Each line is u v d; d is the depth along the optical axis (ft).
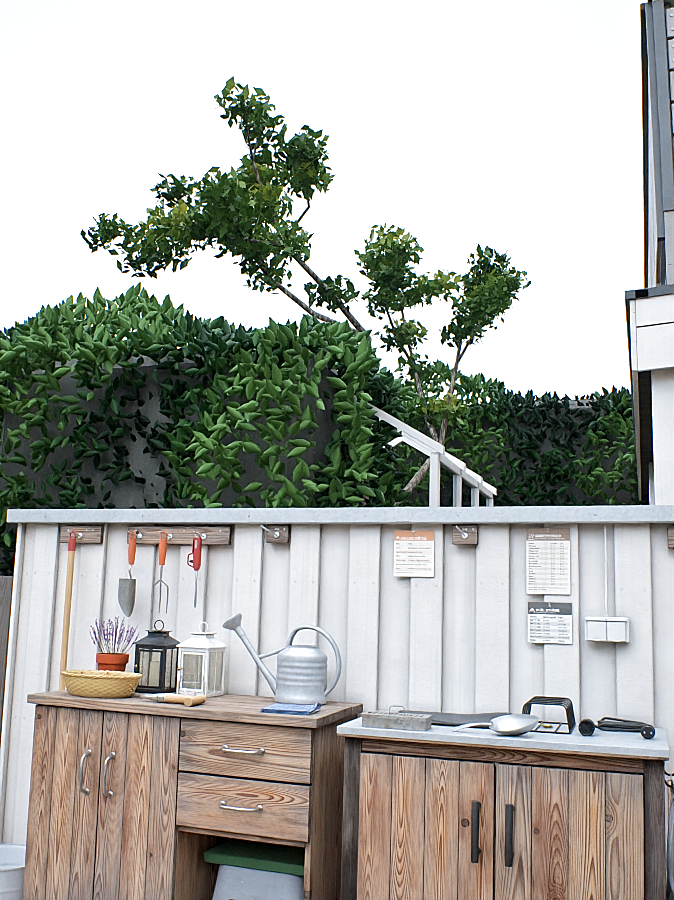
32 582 12.175
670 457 10.906
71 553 11.724
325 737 9.256
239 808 8.864
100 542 11.847
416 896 8.369
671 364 10.852
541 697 9.449
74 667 11.732
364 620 10.533
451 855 8.328
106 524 11.957
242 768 9.073
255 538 11.175
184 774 9.273
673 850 7.723
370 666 10.416
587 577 9.845
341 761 9.717
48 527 12.236
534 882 8.044
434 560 10.376
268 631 10.987
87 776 9.645
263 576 11.131
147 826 9.313
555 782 8.134
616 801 7.933
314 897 8.825
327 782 9.276
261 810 8.921
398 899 8.419
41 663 11.913
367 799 8.680
